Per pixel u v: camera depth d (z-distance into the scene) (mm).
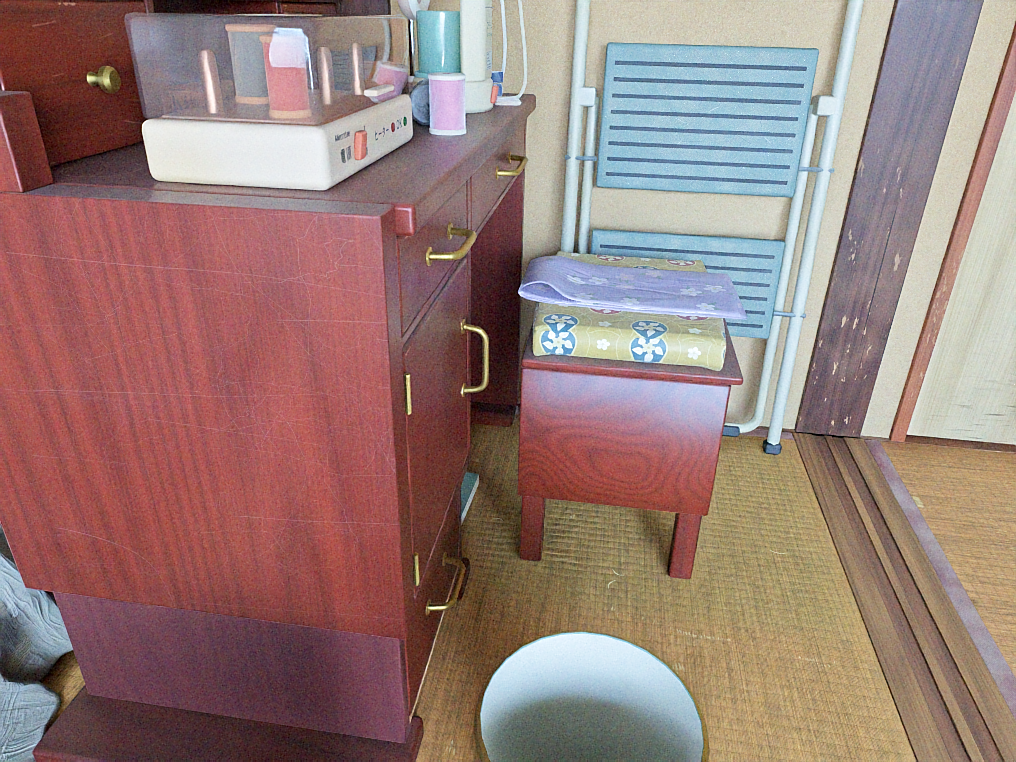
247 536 632
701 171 1162
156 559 662
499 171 929
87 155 623
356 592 643
